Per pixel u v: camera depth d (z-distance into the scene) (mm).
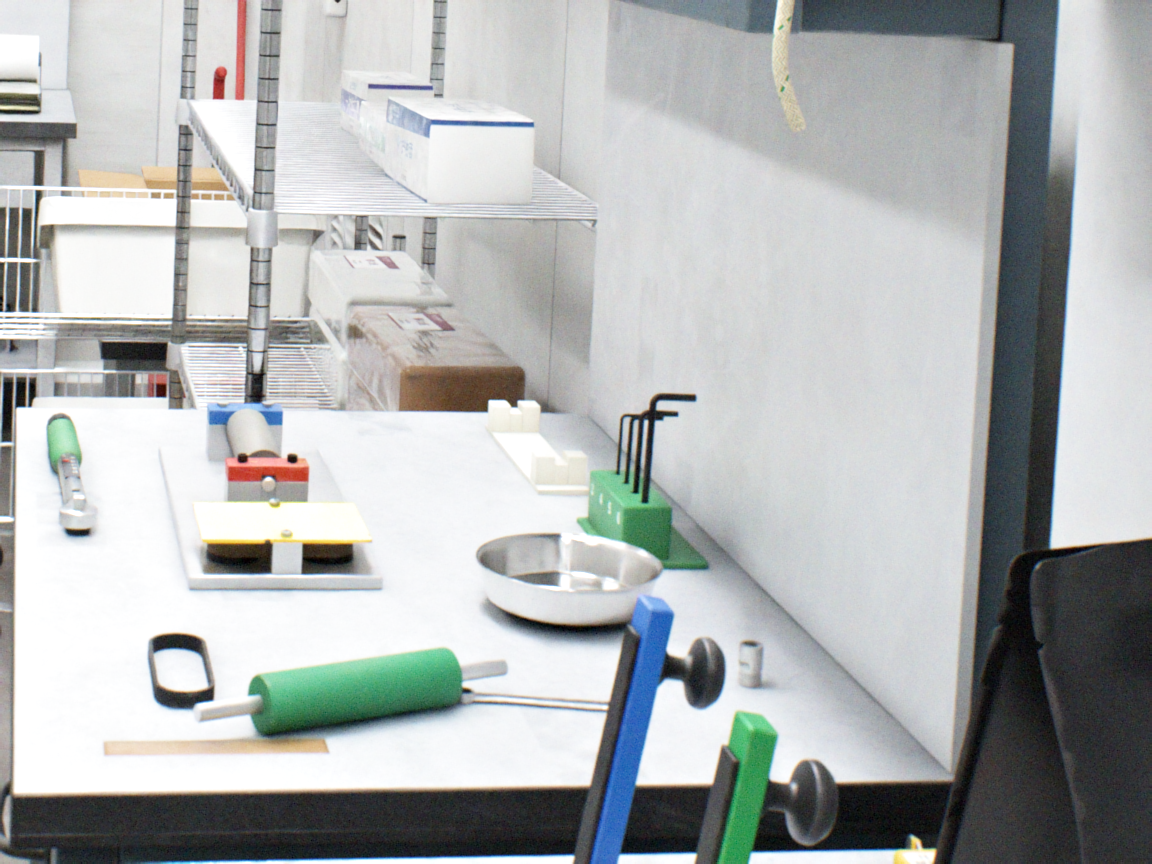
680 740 1551
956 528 1513
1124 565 896
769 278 1900
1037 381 1637
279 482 1982
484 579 1796
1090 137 1343
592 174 2906
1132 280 1287
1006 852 905
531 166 2648
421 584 1865
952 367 1528
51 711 1553
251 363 2533
